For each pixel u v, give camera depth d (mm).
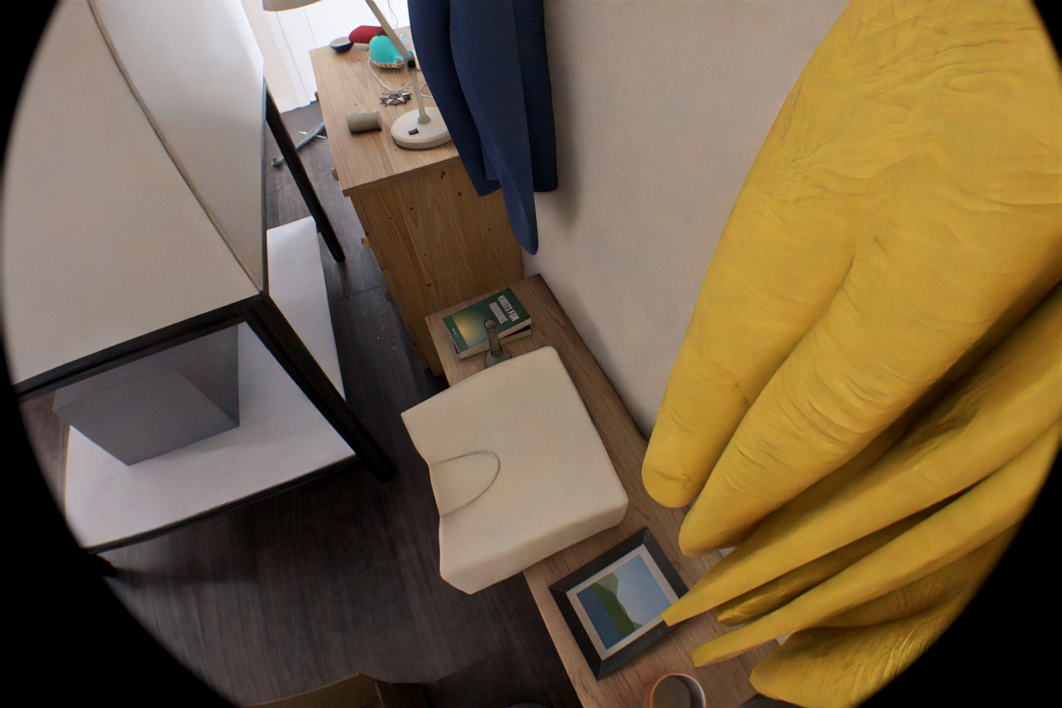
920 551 183
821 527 240
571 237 948
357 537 1223
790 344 285
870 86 209
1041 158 122
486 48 578
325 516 1262
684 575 764
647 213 638
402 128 1101
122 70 458
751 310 294
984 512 150
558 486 819
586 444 848
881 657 216
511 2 602
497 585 1136
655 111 541
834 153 223
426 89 1289
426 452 893
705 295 383
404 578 1151
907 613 274
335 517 1261
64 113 446
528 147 742
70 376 669
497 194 1185
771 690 369
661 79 510
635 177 635
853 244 221
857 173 208
